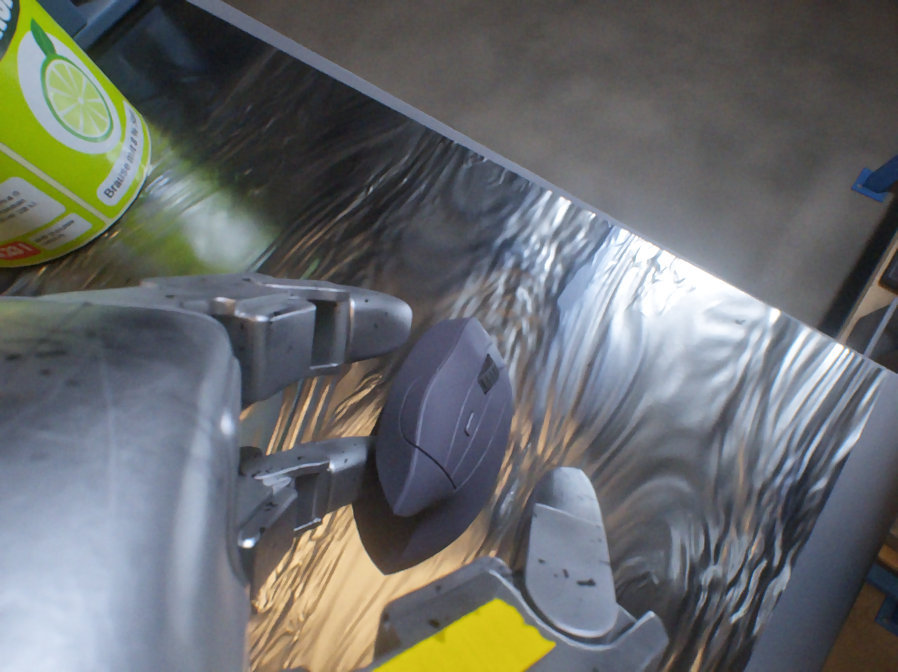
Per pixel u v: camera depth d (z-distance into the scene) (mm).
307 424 202
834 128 1185
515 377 200
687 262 210
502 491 185
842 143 1169
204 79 275
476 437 145
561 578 62
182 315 56
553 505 83
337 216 235
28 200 207
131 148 244
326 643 174
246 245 235
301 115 259
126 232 245
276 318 83
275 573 184
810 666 159
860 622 851
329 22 1485
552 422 192
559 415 193
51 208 217
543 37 1377
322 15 1498
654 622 58
